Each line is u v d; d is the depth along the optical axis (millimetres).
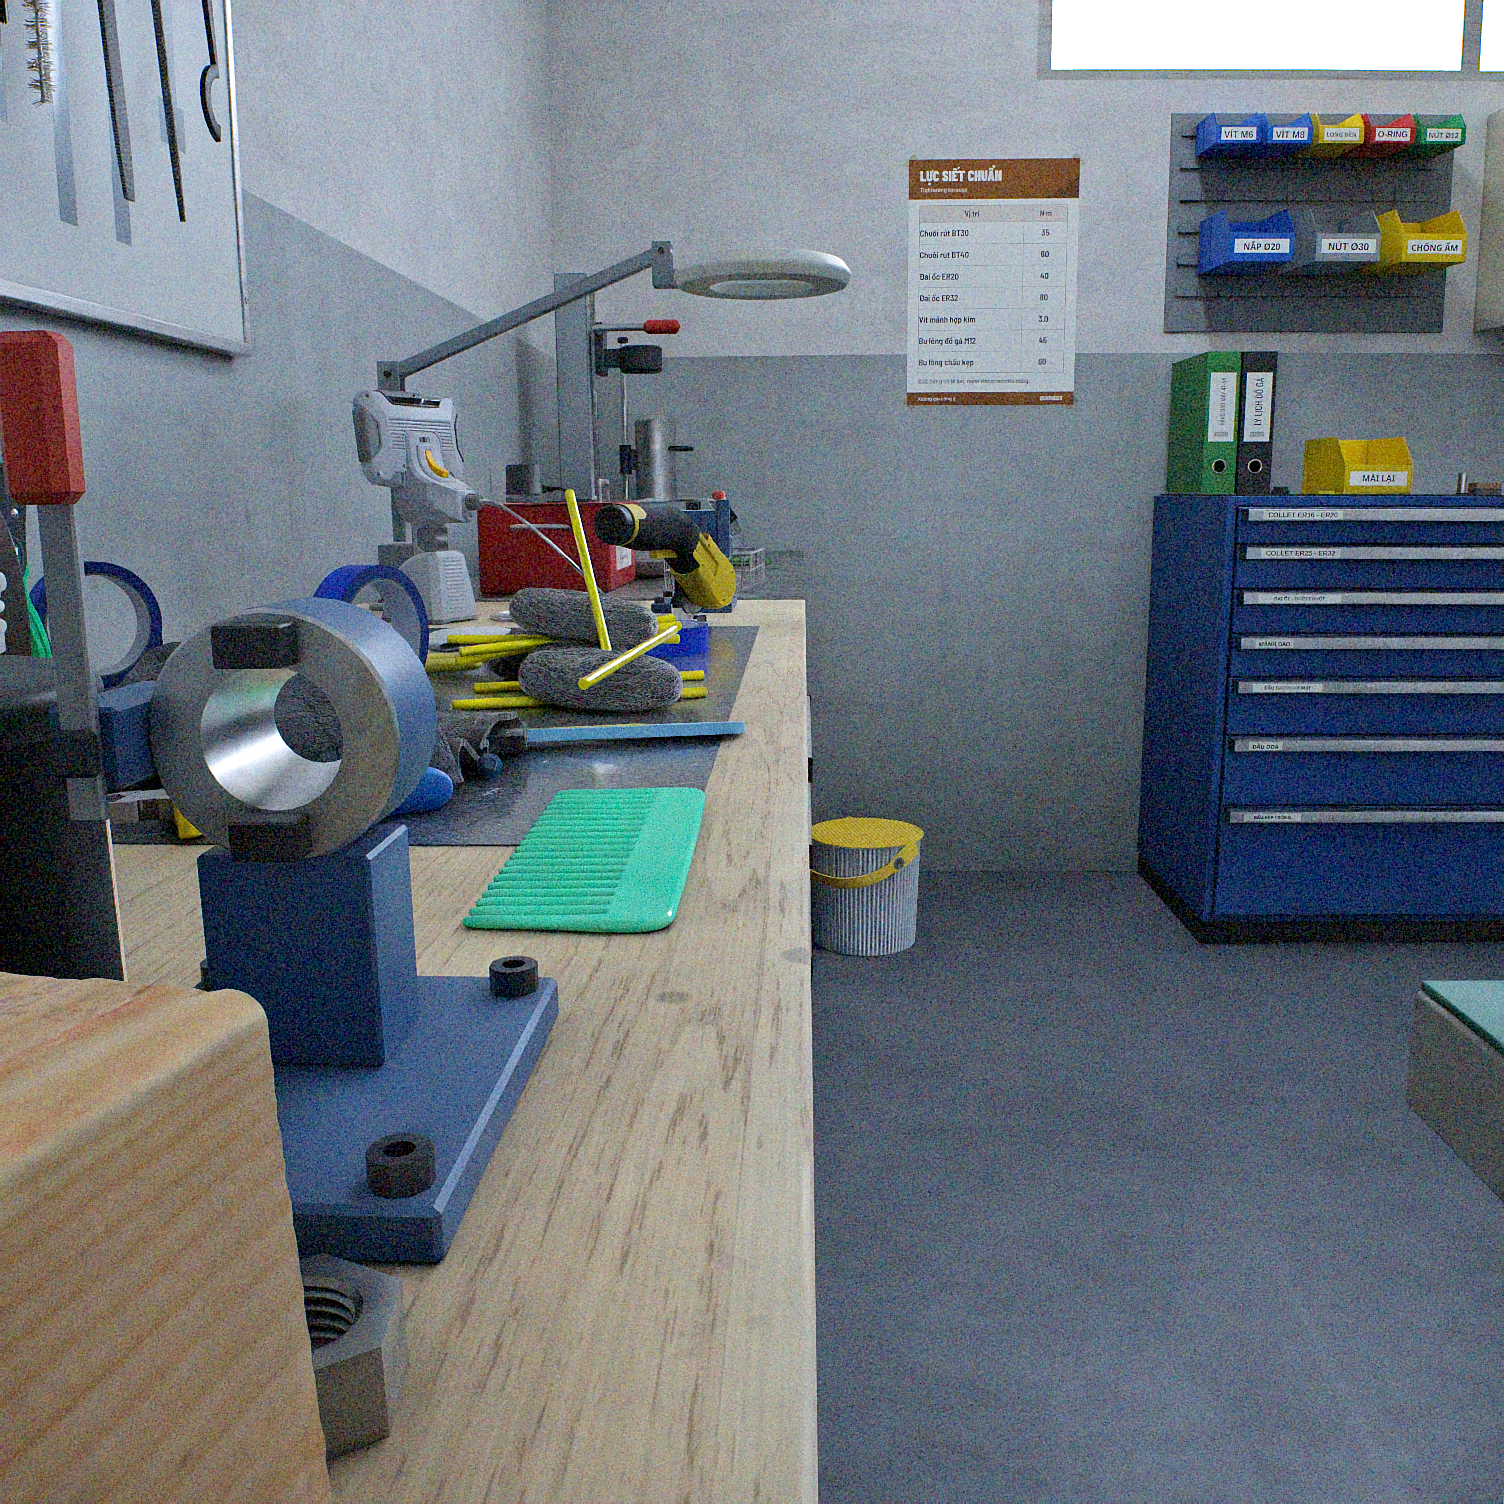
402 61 1975
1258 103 3060
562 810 565
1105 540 3278
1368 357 3164
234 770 291
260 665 269
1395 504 2655
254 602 1455
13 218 965
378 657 284
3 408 248
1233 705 2733
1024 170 3112
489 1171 273
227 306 1341
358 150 1783
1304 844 2785
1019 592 3313
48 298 1010
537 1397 203
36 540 1031
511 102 2725
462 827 557
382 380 1618
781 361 3225
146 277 1171
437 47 2165
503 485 2564
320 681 279
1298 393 3188
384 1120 271
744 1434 195
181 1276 122
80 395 1094
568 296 1595
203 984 343
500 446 2648
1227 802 2774
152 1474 118
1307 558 2632
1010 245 3148
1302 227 2958
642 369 2779
